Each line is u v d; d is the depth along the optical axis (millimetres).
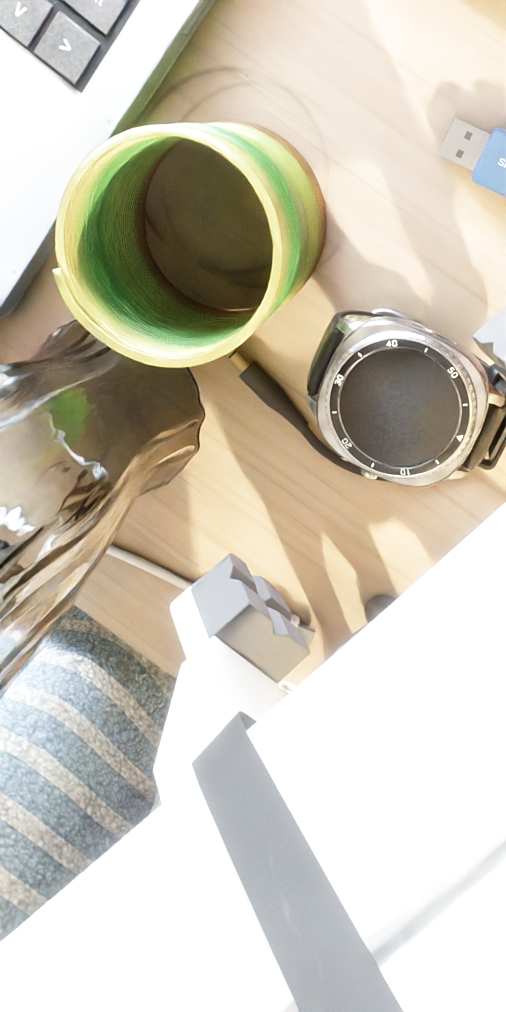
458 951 105
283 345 347
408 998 104
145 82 318
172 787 152
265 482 361
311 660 375
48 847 346
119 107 321
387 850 115
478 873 109
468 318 333
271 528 365
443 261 330
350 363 287
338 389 289
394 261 333
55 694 386
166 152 334
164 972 121
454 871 109
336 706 133
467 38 312
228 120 329
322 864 119
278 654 178
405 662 131
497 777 113
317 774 128
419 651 131
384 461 292
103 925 132
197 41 328
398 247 332
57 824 353
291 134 330
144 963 124
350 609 367
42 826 349
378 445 291
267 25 323
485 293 330
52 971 131
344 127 326
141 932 127
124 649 417
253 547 368
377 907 111
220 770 136
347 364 287
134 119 334
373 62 319
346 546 361
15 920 321
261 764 132
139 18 313
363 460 293
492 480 345
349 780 124
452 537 352
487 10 309
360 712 130
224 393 356
